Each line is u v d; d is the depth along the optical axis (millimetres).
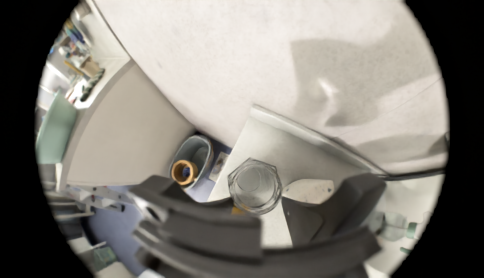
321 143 200
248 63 136
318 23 56
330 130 171
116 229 502
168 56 178
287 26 72
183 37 124
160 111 477
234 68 154
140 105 350
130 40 147
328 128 170
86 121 142
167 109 520
